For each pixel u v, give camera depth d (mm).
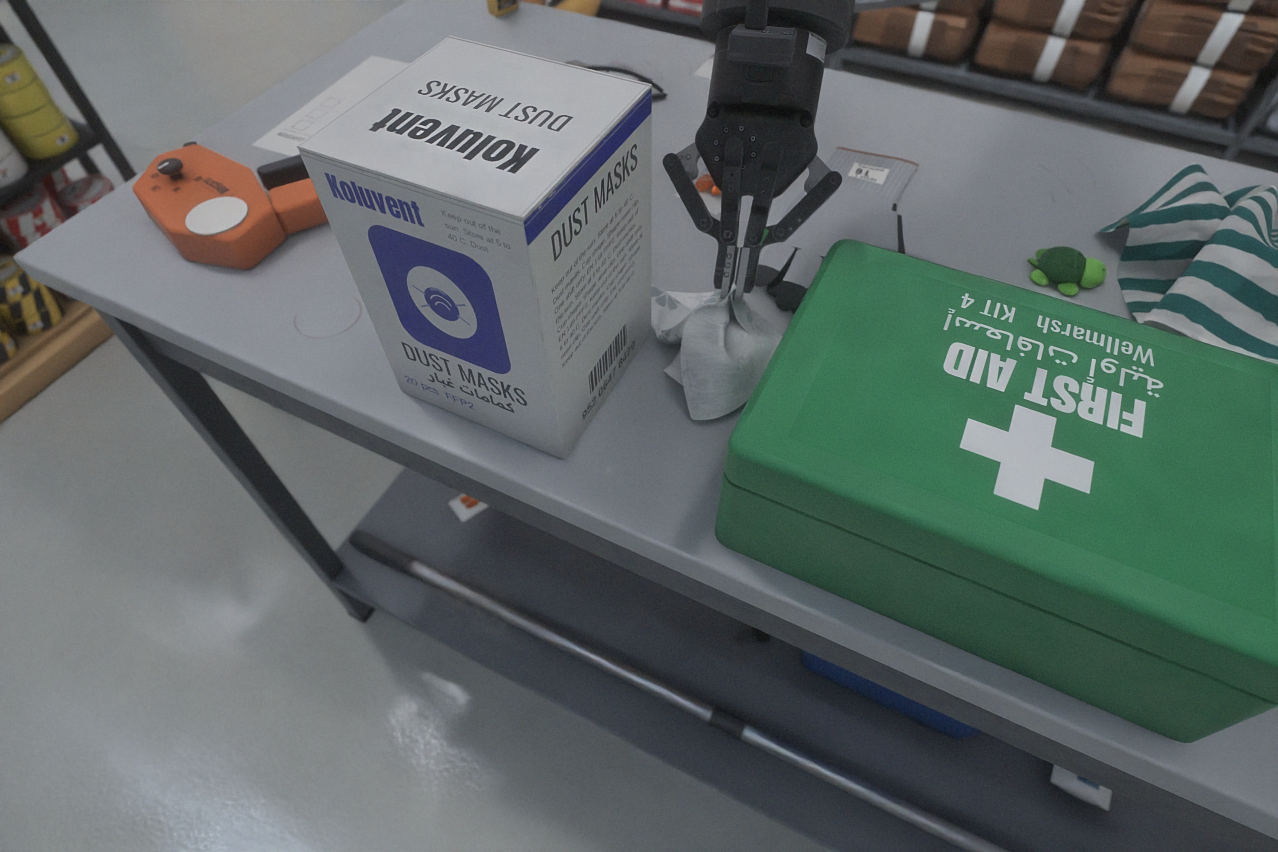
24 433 1602
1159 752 389
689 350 514
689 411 526
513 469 505
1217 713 353
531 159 373
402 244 406
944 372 408
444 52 444
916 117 772
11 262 1612
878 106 786
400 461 659
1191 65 2031
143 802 1150
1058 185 697
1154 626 328
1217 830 468
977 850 912
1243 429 382
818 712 1056
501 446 517
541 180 362
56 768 1182
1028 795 986
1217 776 381
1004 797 985
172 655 1295
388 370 562
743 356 510
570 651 1089
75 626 1330
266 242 638
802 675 1089
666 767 1176
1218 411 389
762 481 387
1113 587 330
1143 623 330
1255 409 390
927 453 375
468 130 391
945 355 416
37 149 1548
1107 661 363
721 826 1123
